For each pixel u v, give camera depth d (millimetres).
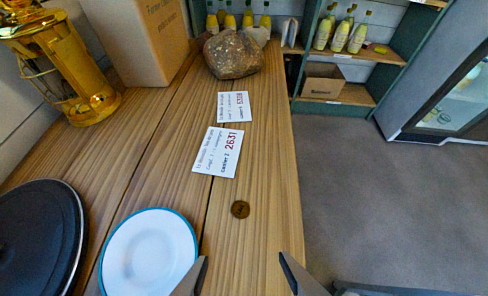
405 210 1065
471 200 1072
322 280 858
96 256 198
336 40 1085
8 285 155
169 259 195
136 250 200
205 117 348
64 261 174
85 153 297
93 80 317
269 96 387
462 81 928
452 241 919
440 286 784
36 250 179
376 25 1191
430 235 954
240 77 427
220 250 206
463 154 1332
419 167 1265
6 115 260
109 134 324
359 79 1588
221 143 304
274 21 1277
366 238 976
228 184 260
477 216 999
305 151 1377
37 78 284
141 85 414
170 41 402
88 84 307
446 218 1010
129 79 403
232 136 313
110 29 305
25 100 290
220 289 181
